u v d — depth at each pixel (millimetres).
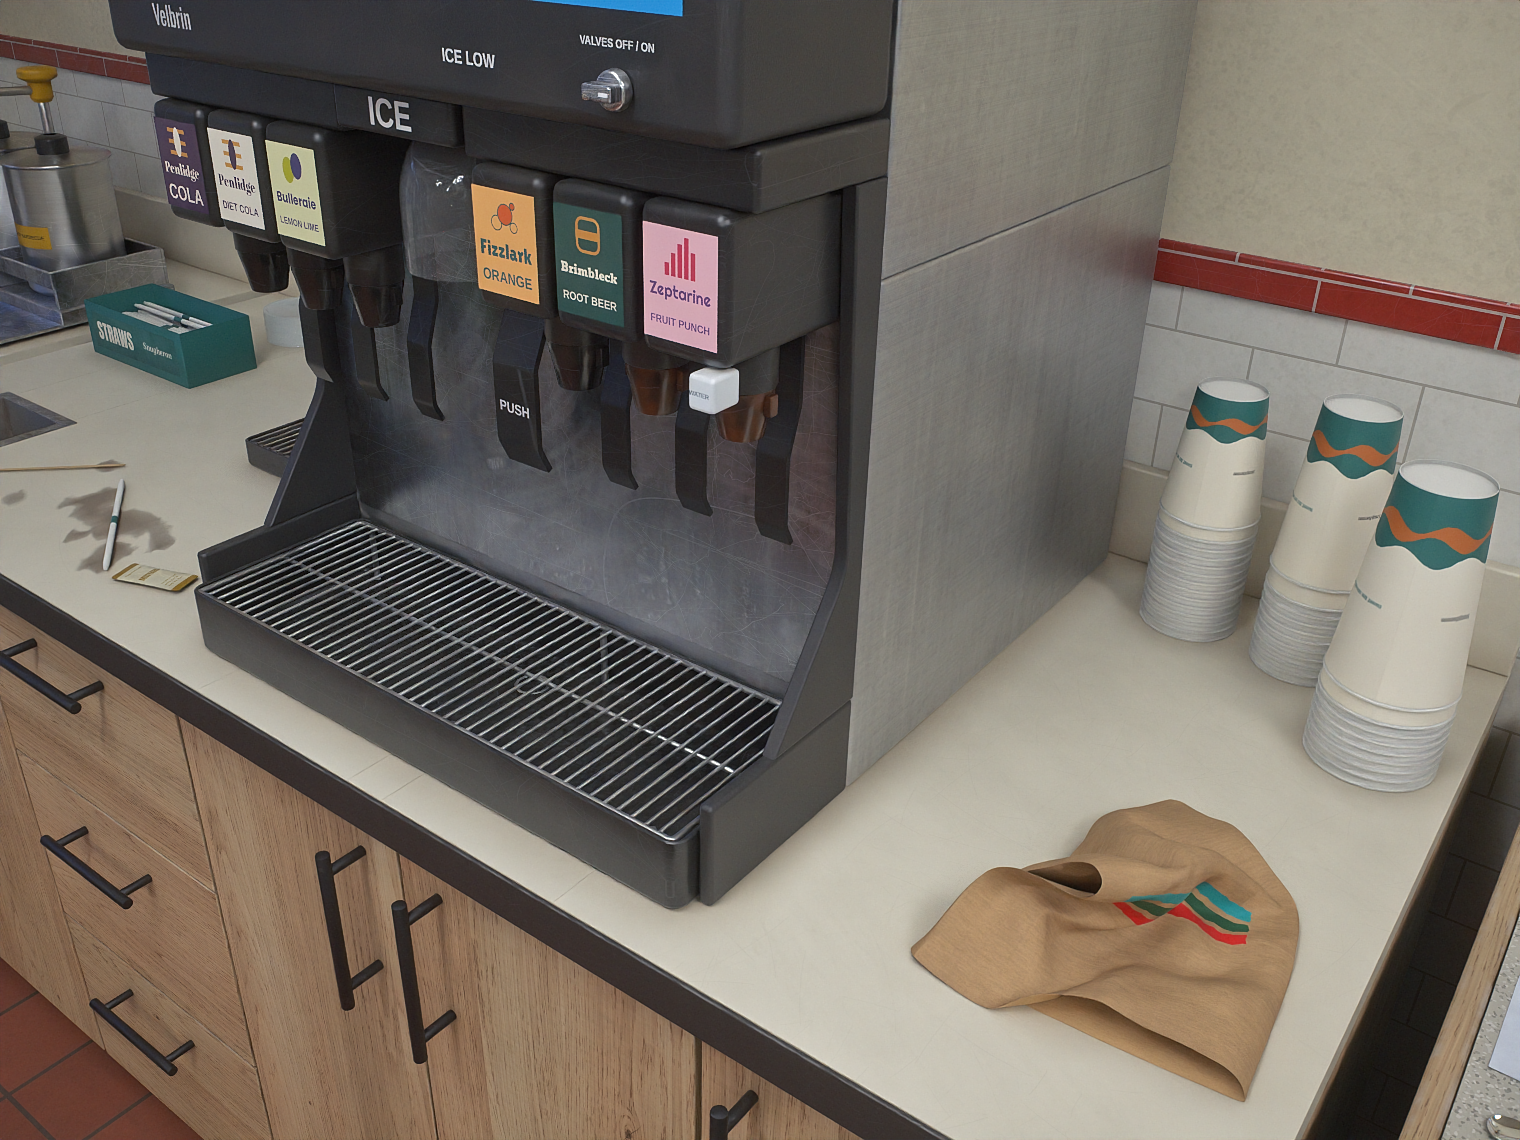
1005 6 867
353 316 1110
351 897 1157
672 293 762
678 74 686
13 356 1867
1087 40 980
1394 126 1109
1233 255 1222
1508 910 932
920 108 821
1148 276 1231
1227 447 1161
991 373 1019
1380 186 1133
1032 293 1036
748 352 775
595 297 800
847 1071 798
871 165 796
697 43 671
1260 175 1189
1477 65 1057
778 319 789
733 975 865
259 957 1334
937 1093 785
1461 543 959
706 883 909
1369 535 1116
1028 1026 832
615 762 962
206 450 1581
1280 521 1274
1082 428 1211
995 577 1151
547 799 951
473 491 1179
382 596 1278
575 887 934
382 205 963
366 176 944
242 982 1388
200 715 1142
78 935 1667
